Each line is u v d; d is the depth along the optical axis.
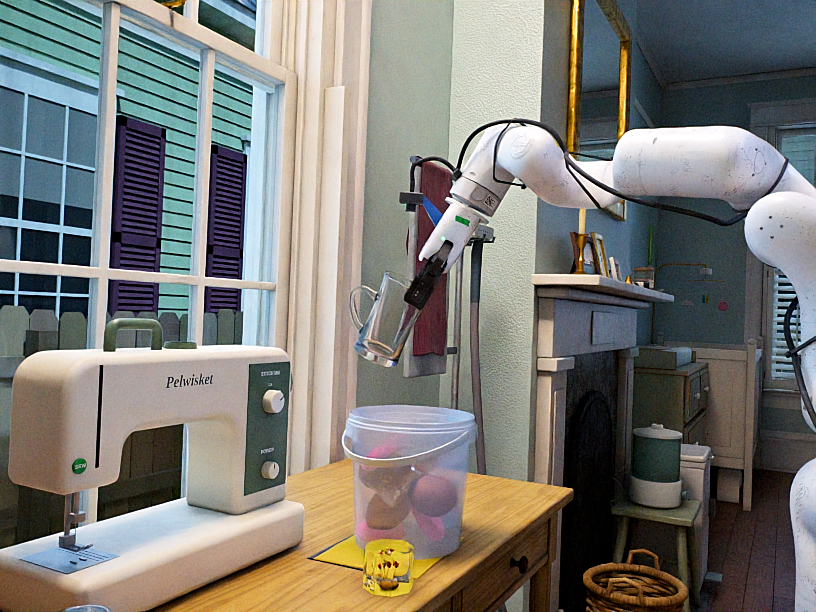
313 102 1.644
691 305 5.284
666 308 5.796
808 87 5.370
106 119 1.205
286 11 1.676
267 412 1.008
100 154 1.208
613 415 3.063
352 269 1.747
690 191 0.854
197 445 0.990
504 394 2.134
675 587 2.274
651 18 4.587
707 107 5.700
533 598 1.428
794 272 0.750
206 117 1.410
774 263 0.767
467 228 1.038
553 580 2.176
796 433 5.324
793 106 5.393
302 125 1.646
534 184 1.009
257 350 0.997
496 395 2.146
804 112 5.357
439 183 1.827
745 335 5.496
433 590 0.895
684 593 2.178
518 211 2.133
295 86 1.652
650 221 5.540
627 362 3.136
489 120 2.187
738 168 0.806
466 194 1.046
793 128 5.495
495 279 2.160
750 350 4.182
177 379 0.858
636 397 3.504
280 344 1.627
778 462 5.361
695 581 2.728
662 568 2.907
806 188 0.857
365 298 1.835
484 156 1.045
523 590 2.088
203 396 0.898
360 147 1.757
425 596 0.875
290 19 1.683
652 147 0.866
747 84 5.568
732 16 4.508
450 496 1.019
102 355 0.776
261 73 1.555
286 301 1.643
